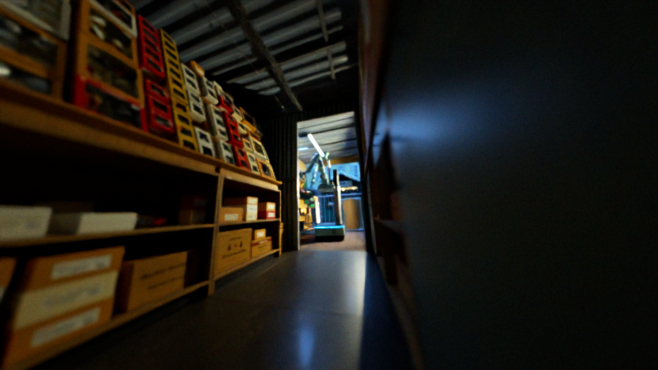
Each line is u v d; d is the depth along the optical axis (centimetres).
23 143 54.3
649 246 5.8
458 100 15.5
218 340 60.0
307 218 436.6
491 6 11.2
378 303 80.2
